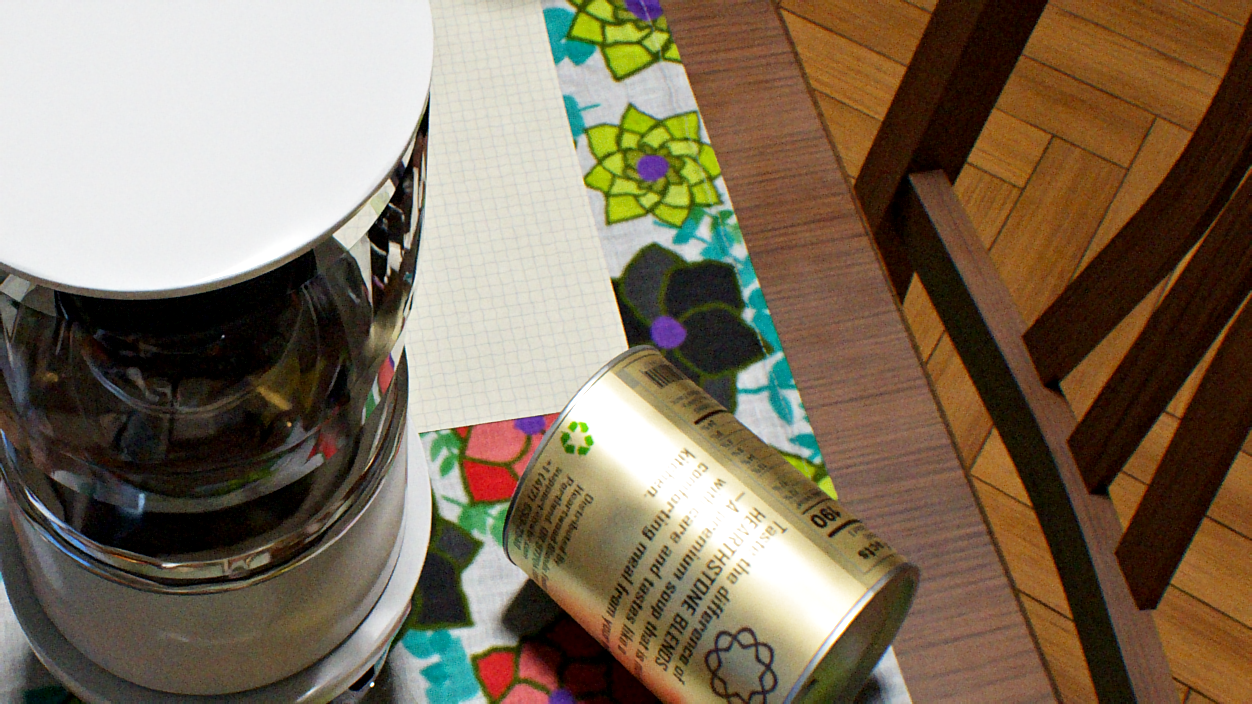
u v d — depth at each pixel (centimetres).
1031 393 89.5
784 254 75.5
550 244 76.4
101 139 44.8
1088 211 170.9
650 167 78.2
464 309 75.0
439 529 69.9
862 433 70.9
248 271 42.5
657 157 78.5
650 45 81.8
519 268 75.9
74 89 45.7
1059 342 88.3
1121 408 83.9
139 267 42.7
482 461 71.3
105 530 52.9
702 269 75.3
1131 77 178.8
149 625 54.2
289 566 52.7
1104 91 178.2
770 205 76.9
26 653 68.4
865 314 73.7
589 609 62.7
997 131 176.5
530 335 74.2
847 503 69.4
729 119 79.4
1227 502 154.5
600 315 74.4
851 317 73.7
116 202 43.8
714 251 75.7
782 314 74.0
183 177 44.0
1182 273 79.6
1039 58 180.8
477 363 73.6
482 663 67.0
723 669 59.2
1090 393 160.9
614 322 74.2
